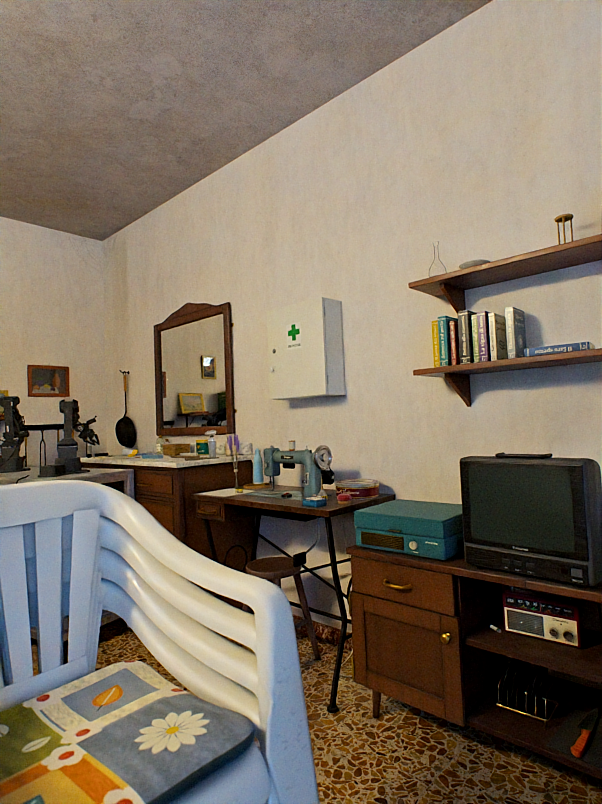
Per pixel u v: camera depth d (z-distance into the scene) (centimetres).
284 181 270.1
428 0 190.8
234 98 243.4
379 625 175.5
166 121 259.4
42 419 376.8
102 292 417.7
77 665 92.1
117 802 58.3
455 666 155.3
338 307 240.1
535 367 177.5
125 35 201.7
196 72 224.4
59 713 80.0
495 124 191.0
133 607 102.0
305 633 255.7
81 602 95.8
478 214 195.4
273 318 253.6
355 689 201.7
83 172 307.1
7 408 293.0
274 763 70.8
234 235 299.2
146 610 96.9
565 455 173.4
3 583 88.4
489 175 192.5
